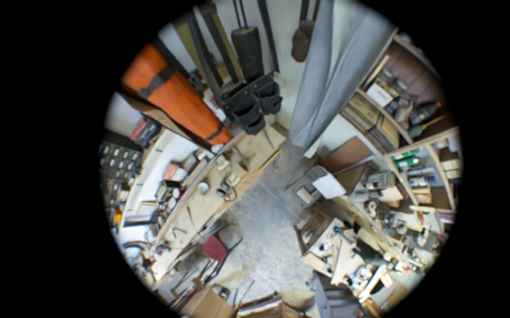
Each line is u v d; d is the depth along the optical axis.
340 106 0.391
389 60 0.192
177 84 0.108
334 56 0.158
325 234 0.698
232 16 0.210
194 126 0.209
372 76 0.252
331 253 0.644
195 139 0.418
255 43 0.251
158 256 0.507
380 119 0.394
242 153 0.844
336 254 0.639
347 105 0.436
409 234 0.500
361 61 0.176
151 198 0.584
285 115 1.453
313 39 0.187
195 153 0.884
